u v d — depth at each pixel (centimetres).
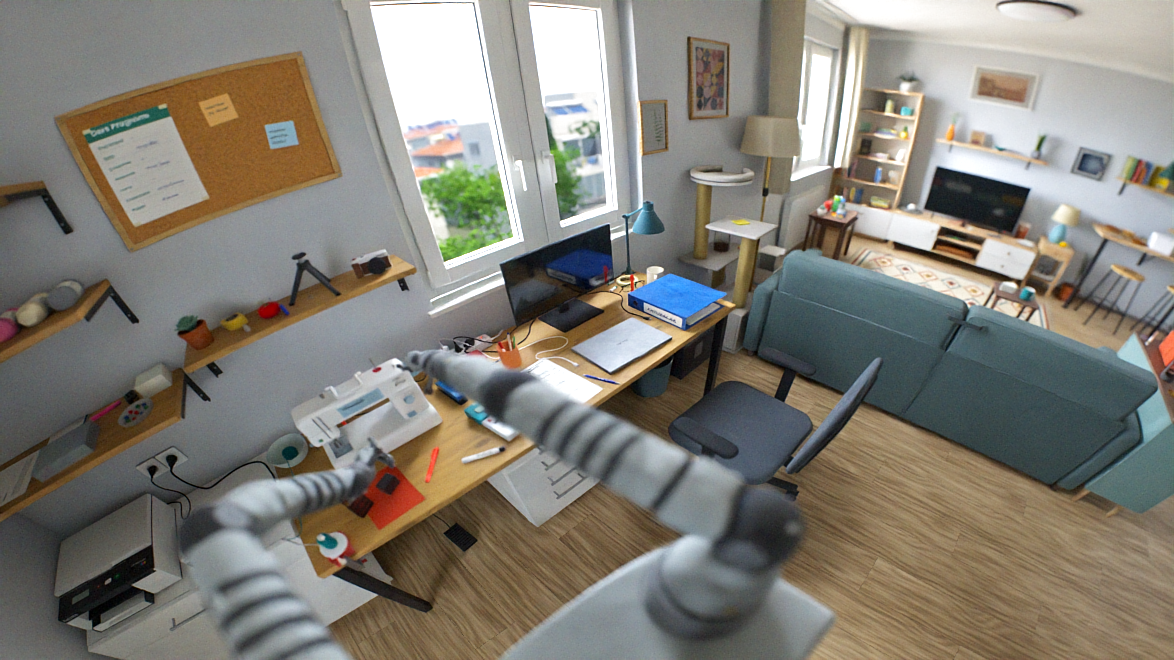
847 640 102.3
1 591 37.5
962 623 94.8
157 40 50.7
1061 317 245.4
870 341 175.2
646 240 214.4
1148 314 212.9
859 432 184.8
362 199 108.5
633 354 145.4
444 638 117.5
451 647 114.5
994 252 290.4
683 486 42.6
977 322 131.2
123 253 67.9
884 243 391.1
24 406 57.1
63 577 55.4
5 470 51.5
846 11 219.4
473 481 104.7
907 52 271.5
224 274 89.6
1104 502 113.0
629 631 46.2
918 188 347.2
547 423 52.1
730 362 243.6
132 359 78.0
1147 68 126.0
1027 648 77.3
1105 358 96.1
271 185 87.6
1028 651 76.2
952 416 157.5
